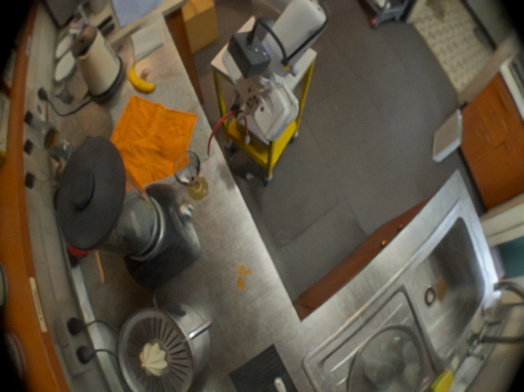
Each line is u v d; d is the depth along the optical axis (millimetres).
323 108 1865
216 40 1954
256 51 403
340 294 721
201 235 739
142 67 854
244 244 739
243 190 1709
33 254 479
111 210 334
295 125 1598
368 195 1743
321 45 2000
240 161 1749
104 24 898
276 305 708
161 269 608
